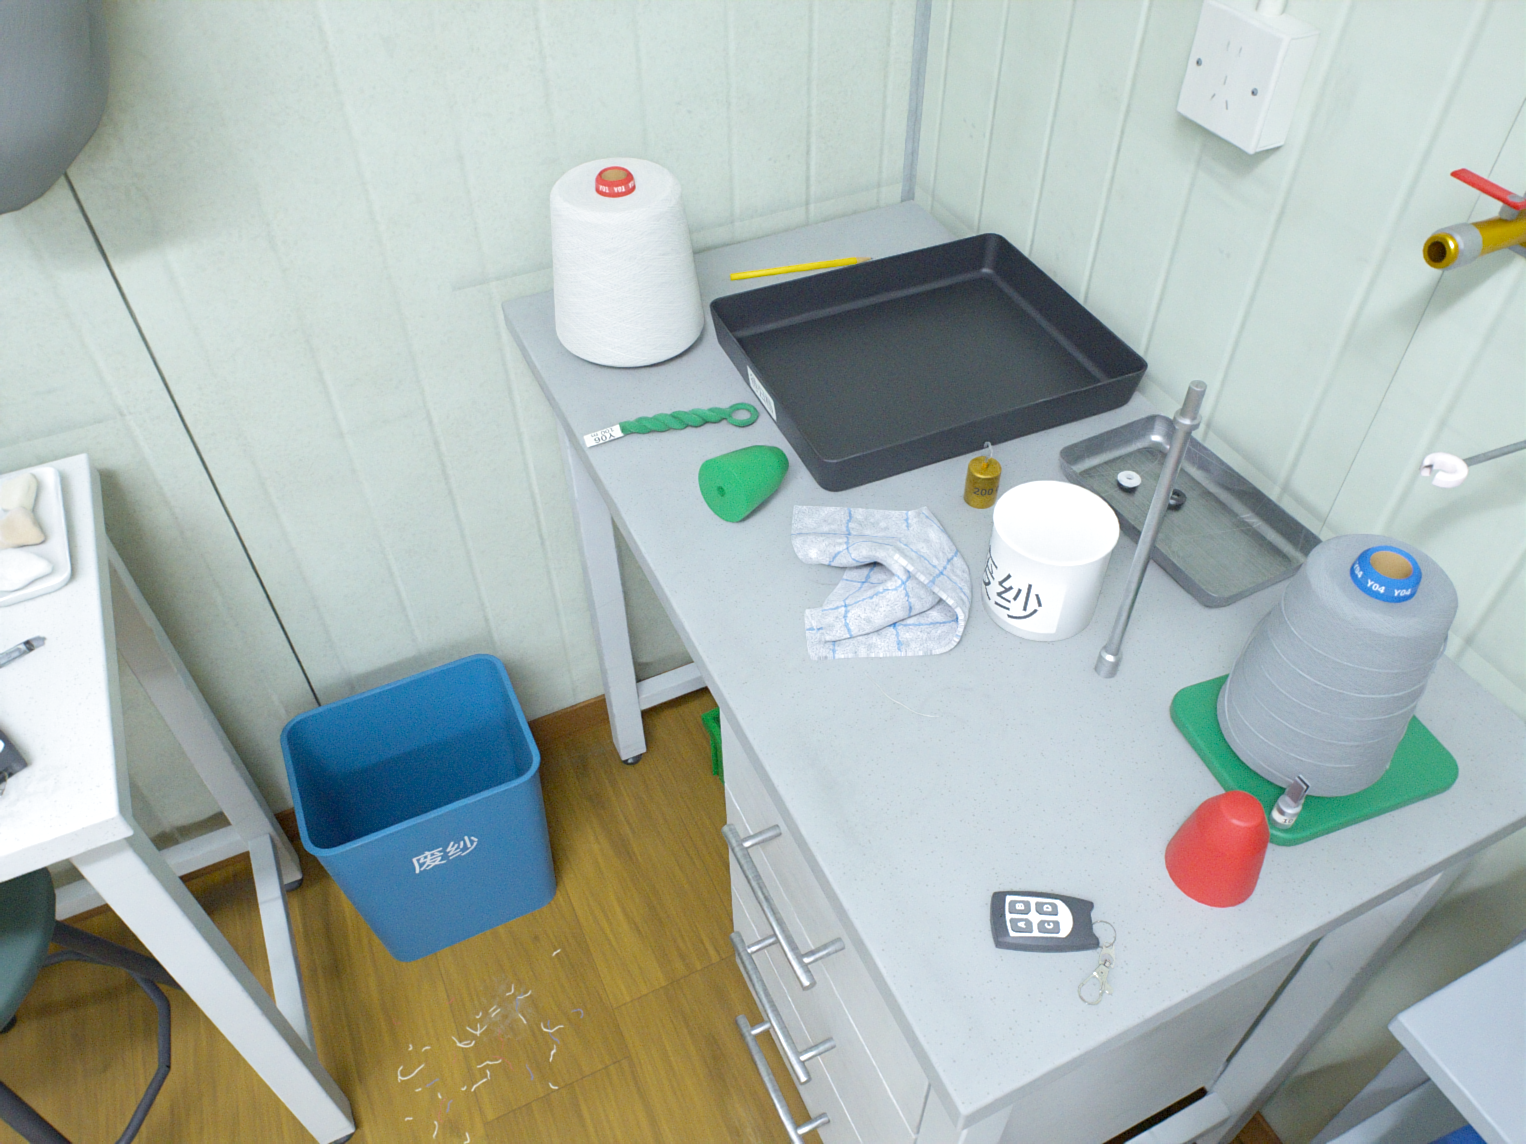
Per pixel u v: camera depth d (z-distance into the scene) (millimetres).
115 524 1199
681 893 1582
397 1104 1387
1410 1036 506
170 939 969
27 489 1019
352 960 1517
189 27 935
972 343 1117
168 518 1221
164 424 1150
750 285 1198
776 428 1029
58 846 804
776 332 1132
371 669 1496
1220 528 932
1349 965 975
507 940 1535
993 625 861
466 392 1281
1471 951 936
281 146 1026
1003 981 666
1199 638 851
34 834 796
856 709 806
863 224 1287
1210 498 958
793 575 899
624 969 1505
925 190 1335
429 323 1205
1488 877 895
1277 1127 1286
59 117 798
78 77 786
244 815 1442
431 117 1067
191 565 1272
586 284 1026
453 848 1362
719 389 1071
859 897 704
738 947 1052
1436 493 827
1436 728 791
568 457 1282
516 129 1110
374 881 1337
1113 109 1005
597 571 1418
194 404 1150
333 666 1464
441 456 1324
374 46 1006
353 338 1179
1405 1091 835
